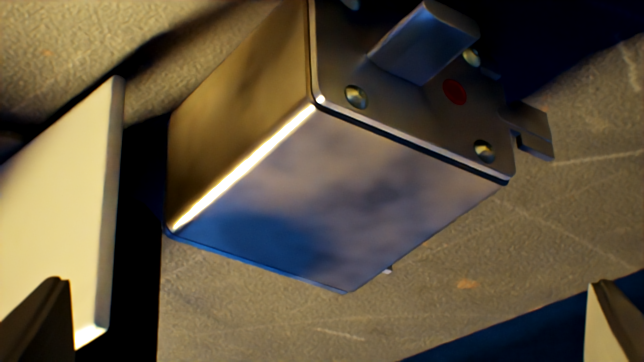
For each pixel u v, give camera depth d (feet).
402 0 0.746
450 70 0.753
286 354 1.114
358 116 0.682
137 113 0.824
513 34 0.775
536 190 0.917
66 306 0.517
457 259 0.992
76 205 0.736
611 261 1.004
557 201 0.930
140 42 0.767
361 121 0.688
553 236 0.970
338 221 0.764
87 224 0.716
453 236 0.964
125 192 0.898
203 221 0.758
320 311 1.052
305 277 0.817
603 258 1.000
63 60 0.778
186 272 0.992
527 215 0.944
